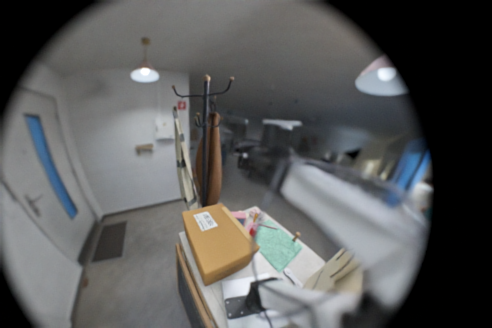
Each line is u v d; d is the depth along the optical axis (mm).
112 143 1363
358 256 52
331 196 89
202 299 332
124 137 1420
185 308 646
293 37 443
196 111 3473
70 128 917
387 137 1232
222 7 311
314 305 82
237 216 518
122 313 628
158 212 2056
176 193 2350
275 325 202
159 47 705
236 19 404
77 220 1026
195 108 3404
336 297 73
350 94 819
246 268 405
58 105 628
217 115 713
